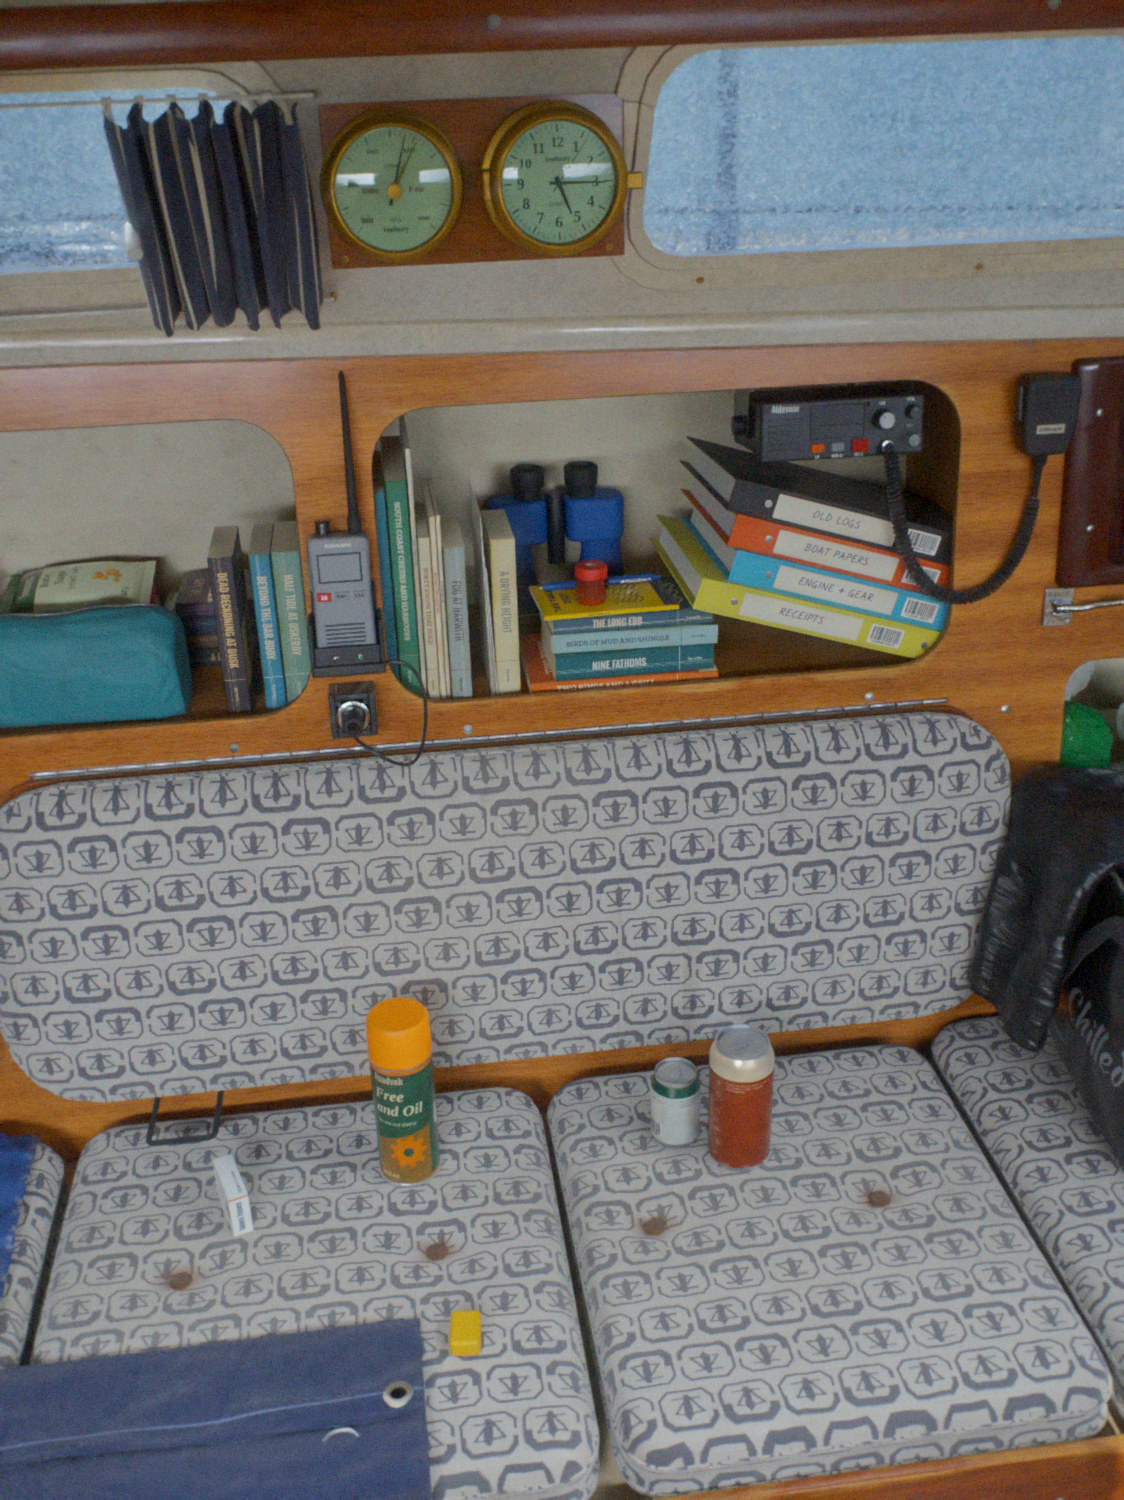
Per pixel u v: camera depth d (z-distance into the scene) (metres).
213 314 1.335
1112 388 1.556
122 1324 1.386
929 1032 1.810
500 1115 1.638
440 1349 1.346
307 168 1.240
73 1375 1.319
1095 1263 1.421
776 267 1.430
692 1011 1.661
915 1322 1.363
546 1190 1.544
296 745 1.586
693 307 1.468
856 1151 1.569
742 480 1.577
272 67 1.197
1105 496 1.595
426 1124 1.513
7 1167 1.562
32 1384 1.311
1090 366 1.545
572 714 1.614
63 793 1.510
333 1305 1.398
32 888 1.512
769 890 1.611
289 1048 1.611
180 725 1.562
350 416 1.479
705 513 1.718
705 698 1.627
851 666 1.687
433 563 1.562
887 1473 1.275
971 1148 1.576
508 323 1.448
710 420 1.870
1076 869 1.512
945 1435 1.286
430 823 1.543
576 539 1.822
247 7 1.104
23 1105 1.687
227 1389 1.300
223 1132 1.629
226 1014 1.582
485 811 1.549
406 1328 1.356
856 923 1.640
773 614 1.620
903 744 1.590
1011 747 1.694
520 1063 1.752
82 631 1.569
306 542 1.515
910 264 1.447
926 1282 1.404
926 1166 1.548
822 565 1.620
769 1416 1.278
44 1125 1.699
